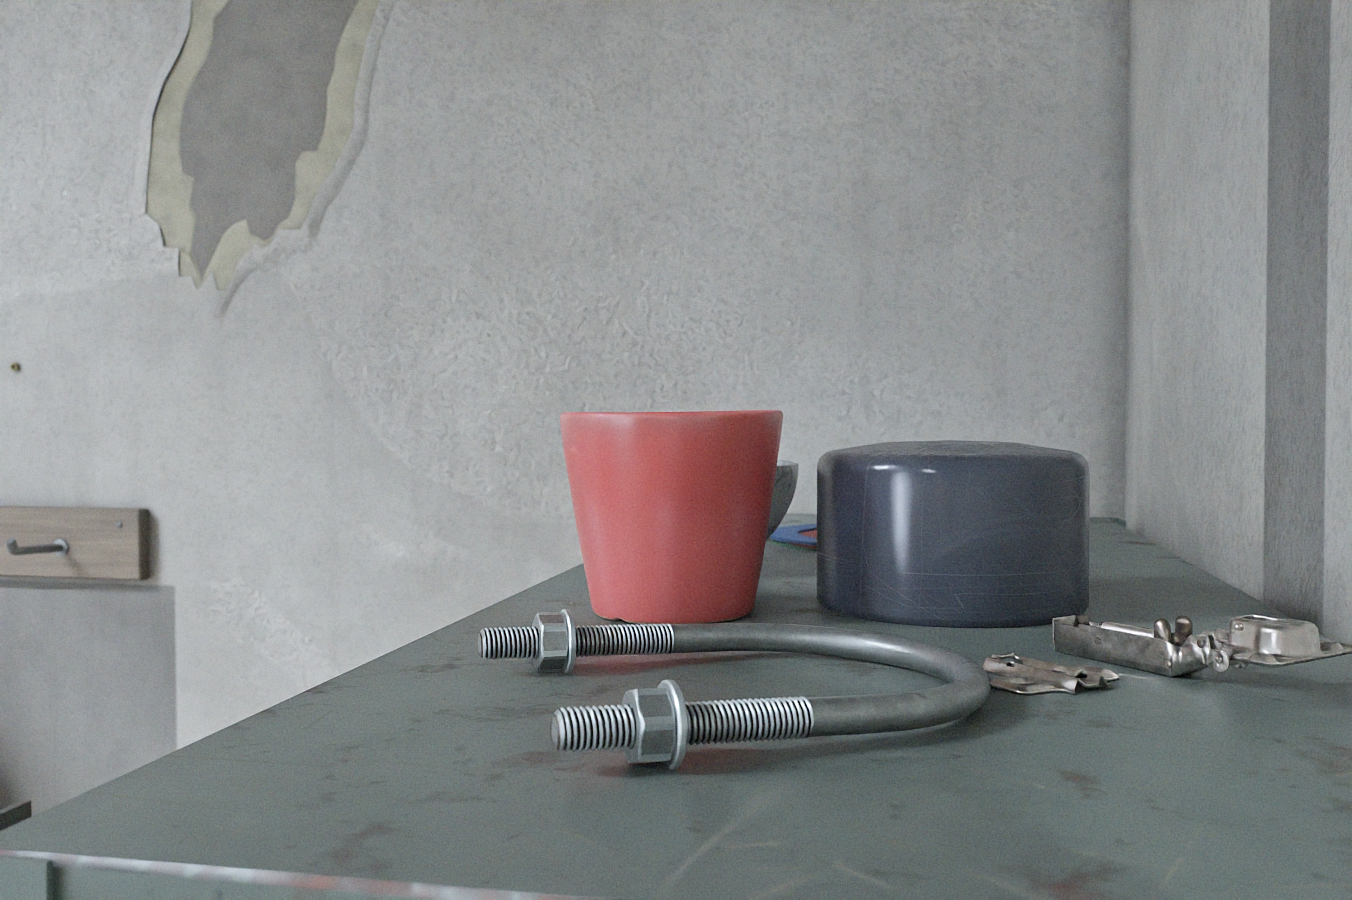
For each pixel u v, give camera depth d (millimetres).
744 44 1176
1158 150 967
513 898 235
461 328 1244
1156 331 973
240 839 265
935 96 1140
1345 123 549
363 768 318
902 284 1152
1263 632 388
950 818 278
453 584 1254
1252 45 700
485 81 1231
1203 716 369
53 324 1342
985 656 461
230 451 1302
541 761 324
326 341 1275
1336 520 559
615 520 522
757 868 247
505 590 1242
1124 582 658
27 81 1340
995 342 1136
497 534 1242
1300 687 408
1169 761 322
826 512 566
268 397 1291
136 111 1313
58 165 1335
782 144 1171
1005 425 1136
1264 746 336
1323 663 446
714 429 509
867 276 1158
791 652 469
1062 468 530
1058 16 1116
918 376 1151
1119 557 770
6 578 1364
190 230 1300
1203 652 413
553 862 251
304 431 1283
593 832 269
